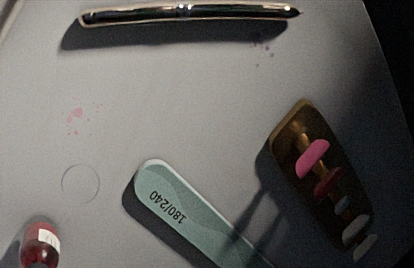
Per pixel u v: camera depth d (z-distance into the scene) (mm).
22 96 235
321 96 251
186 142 262
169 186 273
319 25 225
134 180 270
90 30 219
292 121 252
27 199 273
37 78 230
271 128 262
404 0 971
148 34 223
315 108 248
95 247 301
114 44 224
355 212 300
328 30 226
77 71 231
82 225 289
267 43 230
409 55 1068
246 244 307
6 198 271
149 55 230
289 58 236
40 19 212
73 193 274
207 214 288
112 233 295
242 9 210
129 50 227
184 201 280
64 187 271
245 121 258
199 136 261
